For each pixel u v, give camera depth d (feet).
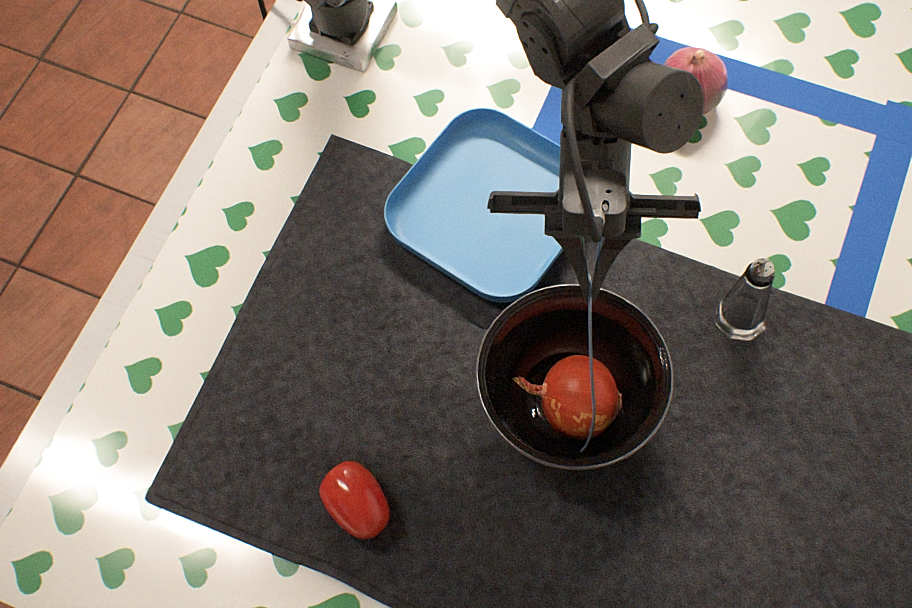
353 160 3.951
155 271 3.808
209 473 3.503
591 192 2.876
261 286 3.760
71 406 3.619
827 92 4.031
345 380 3.616
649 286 3.725
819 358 3.606
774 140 3.957
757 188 3.881
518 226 3.820
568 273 3.751
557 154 3.898
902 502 3.413
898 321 3.667
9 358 6.868
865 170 3.898
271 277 3.773
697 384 3.581
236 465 3.511
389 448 3.520
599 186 2.888
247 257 3.821
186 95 7.617
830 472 3.456
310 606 3.344
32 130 7.534
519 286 3.728
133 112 7.572
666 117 2.824
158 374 3.656
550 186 3.880
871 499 3.419
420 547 3.392
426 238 3.810
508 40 4.161
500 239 3.801
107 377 3.656
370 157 3.954
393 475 3.485
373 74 4.114
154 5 7.943
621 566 3.355
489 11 4.217
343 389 3.604
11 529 3.462
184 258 3.826
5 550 3.436
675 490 3.443
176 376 3.652
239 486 3.483
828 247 3.782
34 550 3.433
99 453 3.553
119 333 3.719
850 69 4.070
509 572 3.356
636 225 3.146
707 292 3.711
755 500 3.425
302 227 3.847
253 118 4.049
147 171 7.382
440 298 3.726
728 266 3.763
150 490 3.485
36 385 6.792
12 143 7.496
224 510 3.454
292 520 3.436
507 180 3.894
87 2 7.960
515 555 3.376
